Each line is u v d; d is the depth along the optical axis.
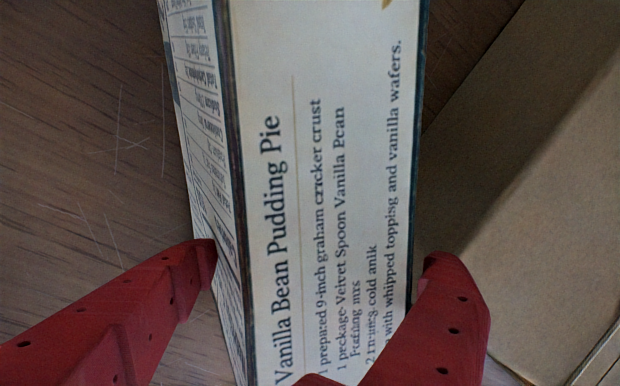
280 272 0.085
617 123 0.149
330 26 0.075
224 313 0.120
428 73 0.183
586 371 0.184
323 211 0.084
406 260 0.093
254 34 0.072
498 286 0.154
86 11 0.139
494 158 0.155
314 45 0.075
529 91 0.159
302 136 0.079
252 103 0.075
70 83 0.143
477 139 0.165
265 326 0.087
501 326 0.160
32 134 0.144
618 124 0.149
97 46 0.142
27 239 0.152
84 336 0.077
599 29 0.152
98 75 0.145
